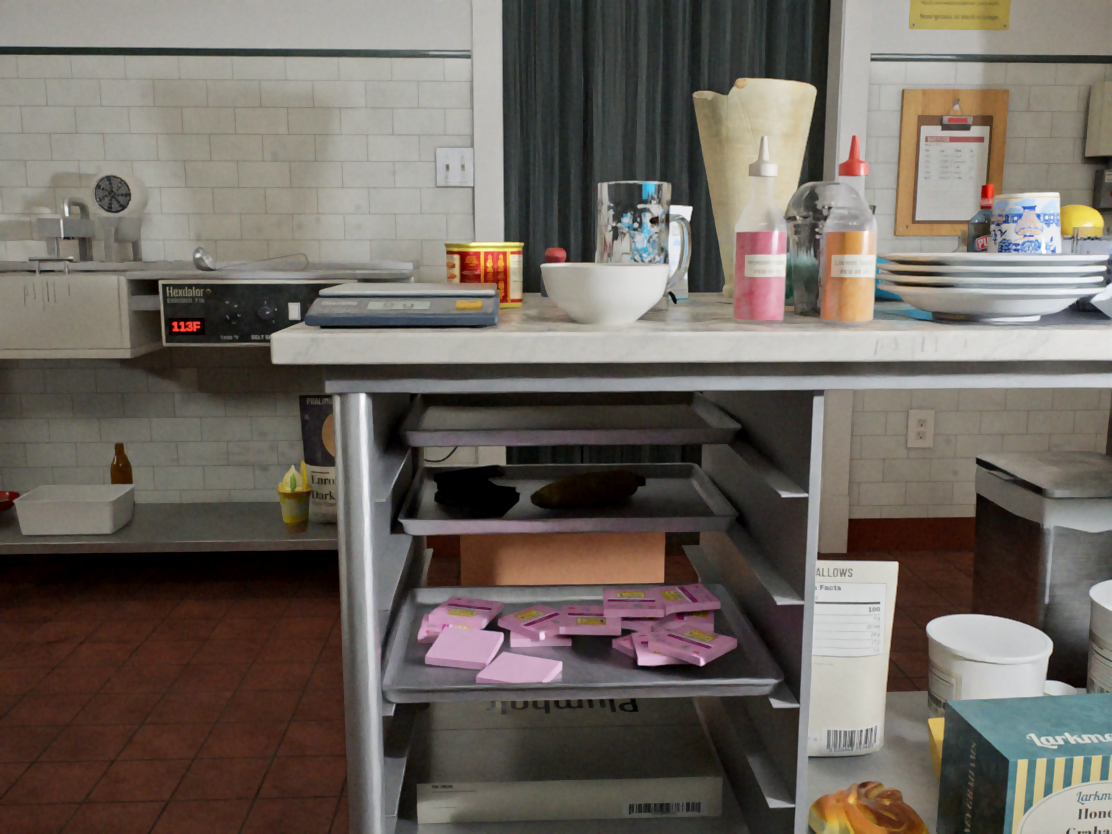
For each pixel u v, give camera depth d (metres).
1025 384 1.066
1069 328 1.028
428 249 3.085
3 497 3.050
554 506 1.478
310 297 2.605
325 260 3.077
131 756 1.998
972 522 3.315
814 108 3.314
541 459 3.411
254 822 1.772
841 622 1.577
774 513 1.241
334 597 2.888
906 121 3.067
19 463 3.140
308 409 2.887
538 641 1.293
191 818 1.784
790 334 0.995
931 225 3.124
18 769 1.949
